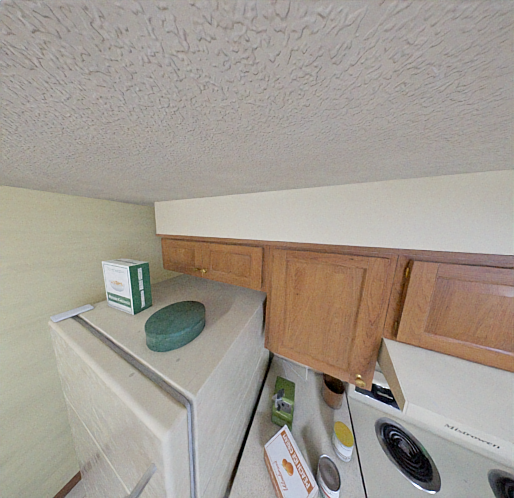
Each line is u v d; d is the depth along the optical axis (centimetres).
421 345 42.4
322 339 54.8
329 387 80.3
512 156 26.5
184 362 37.6
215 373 36.1
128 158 30.9
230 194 62.2
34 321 65.4
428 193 37.2
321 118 18.5
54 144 26.1
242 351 51.4
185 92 15.4
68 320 53.2
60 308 71.9
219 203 65.8
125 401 29.5
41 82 14.6
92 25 10.4
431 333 41.7
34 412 67.7
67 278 73.1
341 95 15.3
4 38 11.2
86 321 53.2
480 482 50.9
